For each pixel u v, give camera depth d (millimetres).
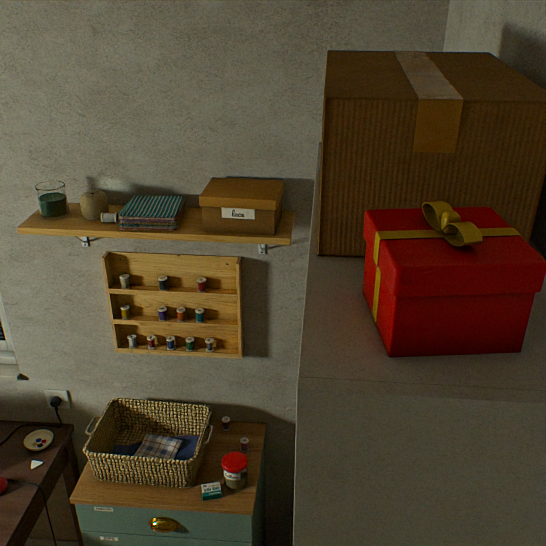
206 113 1689
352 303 675
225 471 1912
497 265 540
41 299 2038
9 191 1853
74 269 1970
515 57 950
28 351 2150
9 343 2245
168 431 2166
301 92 1642
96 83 1673
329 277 728
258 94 1653
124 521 1964
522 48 918
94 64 1649
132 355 2123
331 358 584
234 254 1898
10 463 2125
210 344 2031
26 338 2123
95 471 1958
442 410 542
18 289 2025
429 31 1544
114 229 1680
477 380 556
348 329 629
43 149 1779
